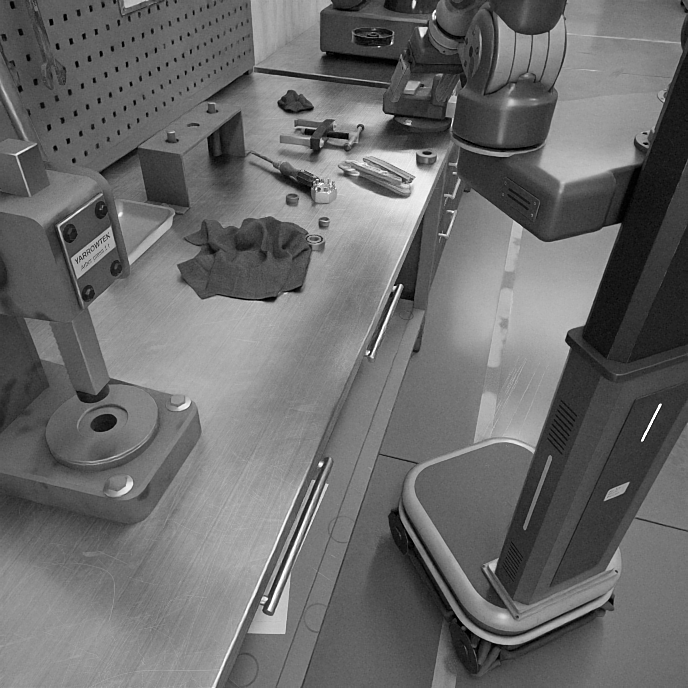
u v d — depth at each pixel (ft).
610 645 4.796
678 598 5.111
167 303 3.107
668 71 16.746
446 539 4.528
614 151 2.628
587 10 22.401
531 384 7.049
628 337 2.716
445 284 8.585
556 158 2.558
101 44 3.887
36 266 1.623
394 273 3.390
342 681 4.532
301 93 5.662
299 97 5.341
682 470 6.146
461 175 2.908
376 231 3.734
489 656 4.393
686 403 3.197
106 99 4.032
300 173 4.162
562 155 2.583
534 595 4.026
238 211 3.881
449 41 3.067
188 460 2.337
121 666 1.764
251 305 3.114
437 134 4.977
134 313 3.035
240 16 5.576
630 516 3.867
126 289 3.191
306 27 7.743
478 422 6.561
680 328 2.803
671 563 5.354
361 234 3.701
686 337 2.876
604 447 3.120
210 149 4.566
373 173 4.240
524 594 4.036
